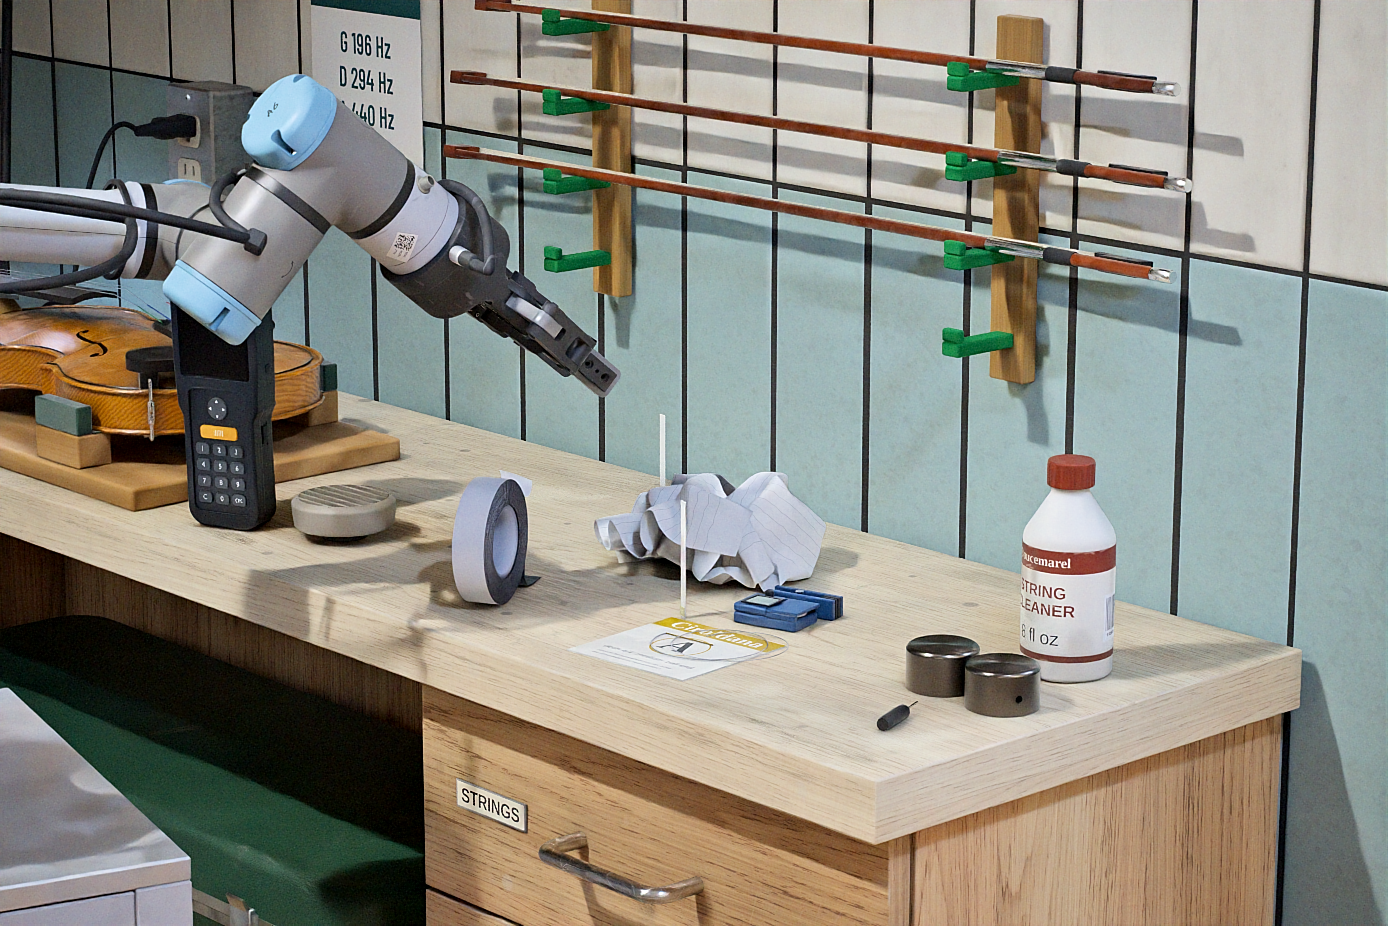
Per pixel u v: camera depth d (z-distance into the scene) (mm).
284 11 3003
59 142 3303
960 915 2108
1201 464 2321
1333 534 2248
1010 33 2364
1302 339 2243
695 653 2253
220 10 3073
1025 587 2197
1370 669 2243
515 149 2801
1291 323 2246
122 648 3153
